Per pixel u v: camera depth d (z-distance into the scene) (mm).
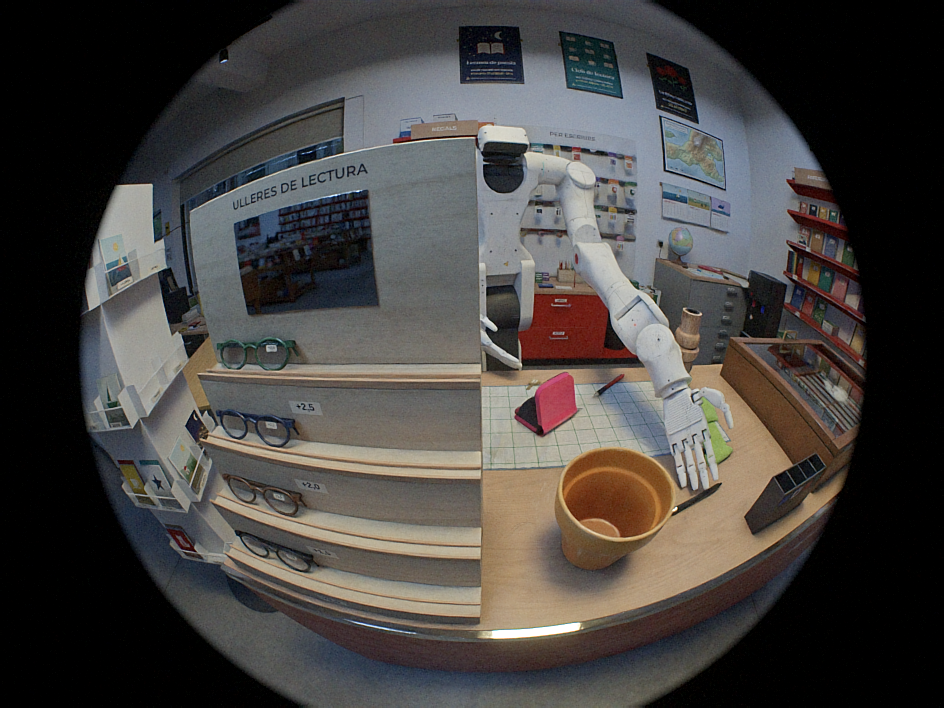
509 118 2118
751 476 389
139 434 421
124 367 375
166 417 546
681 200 2255
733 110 1647
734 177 2060
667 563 302
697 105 1759
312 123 2183
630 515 352
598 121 2058
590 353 2561
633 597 270
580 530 267
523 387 730
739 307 2063
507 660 413
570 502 364
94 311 270
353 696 496
